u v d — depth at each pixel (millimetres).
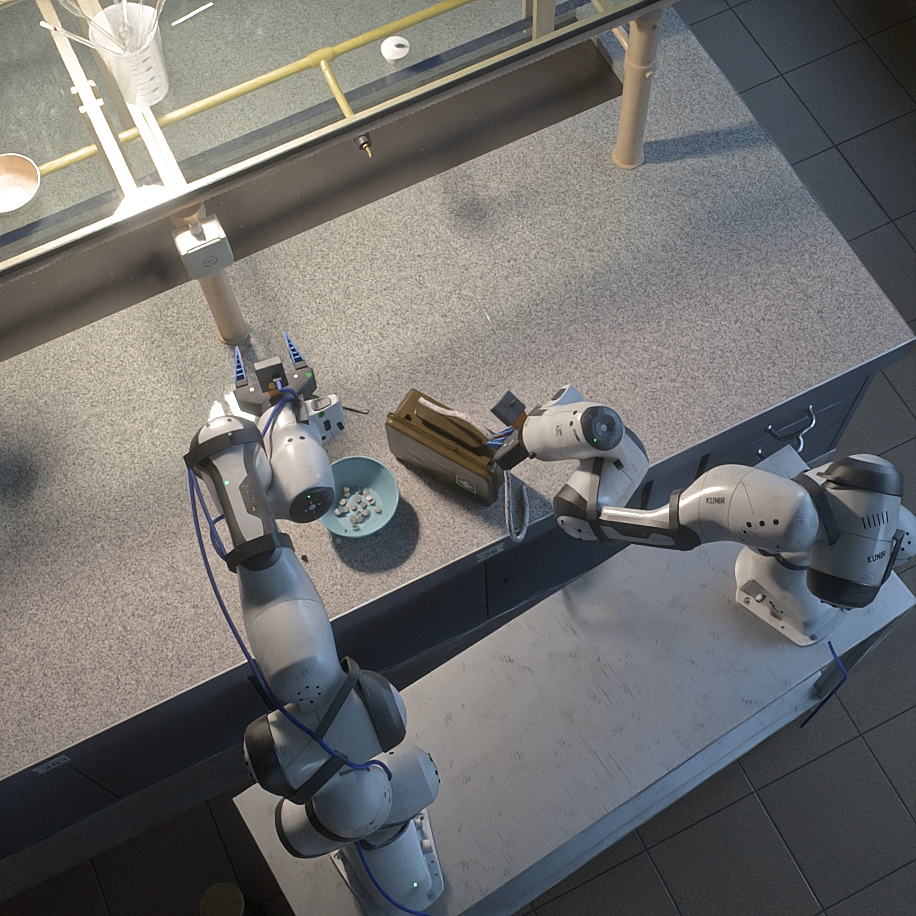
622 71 2893
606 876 3031
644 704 2376
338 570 2433
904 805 3074
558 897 3016
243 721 2744
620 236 2715
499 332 2631
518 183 2779
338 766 1664
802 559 2248
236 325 2599
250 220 2884
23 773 2317
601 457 2010
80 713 2338
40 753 2311
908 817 3062
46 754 2309
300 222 2877
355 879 2259
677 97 2858
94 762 2523
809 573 1842
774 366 2577
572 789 2318
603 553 2934
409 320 2649
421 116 2986
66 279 2837
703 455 2590
